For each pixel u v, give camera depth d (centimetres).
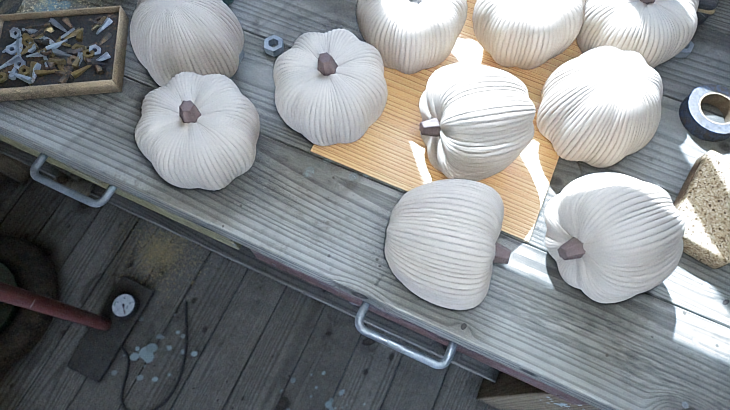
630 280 44.1
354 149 58.9
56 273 144.3
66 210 151.0
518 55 56.5
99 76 61.3
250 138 50.8
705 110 60.6
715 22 65.0
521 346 50.9
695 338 51.0
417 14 53.0
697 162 56.7
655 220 43.9
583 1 55.2
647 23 52.8
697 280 53.1
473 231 43.3
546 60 57.3
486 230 43.8
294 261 54.4
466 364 117.2
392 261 47.0
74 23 64.2
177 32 52.4
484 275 44.4
